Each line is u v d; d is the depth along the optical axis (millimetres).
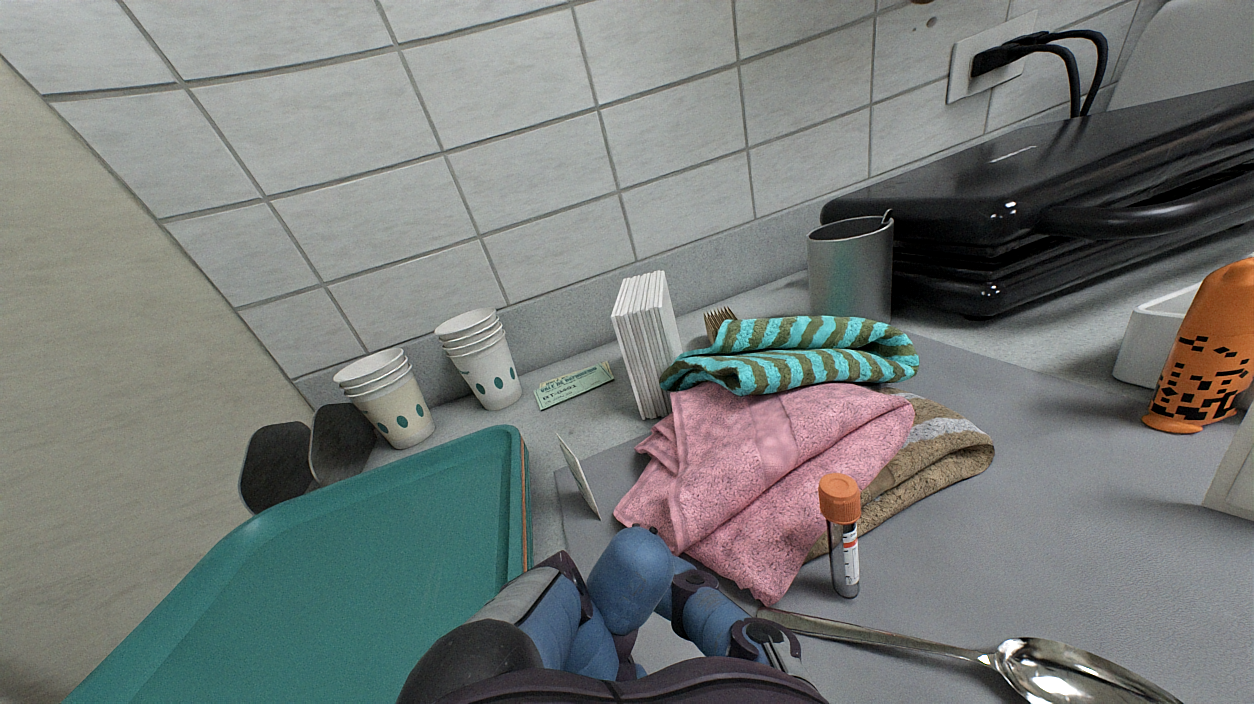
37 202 457
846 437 255
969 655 186
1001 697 185
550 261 590
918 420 276
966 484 270
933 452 254
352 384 472
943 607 215
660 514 285
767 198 640
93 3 416
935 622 210
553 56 504
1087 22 671
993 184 402
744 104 582
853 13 576
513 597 74
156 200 468
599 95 531
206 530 616
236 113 456
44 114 437
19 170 447
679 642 231
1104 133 436
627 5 506
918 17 602
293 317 536
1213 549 217
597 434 435
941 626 208
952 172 483
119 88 436
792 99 596
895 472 250
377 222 520
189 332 521
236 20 435
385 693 234
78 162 452
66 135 444
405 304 562
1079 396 310
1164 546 221
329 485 415
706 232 635
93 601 616
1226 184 327
